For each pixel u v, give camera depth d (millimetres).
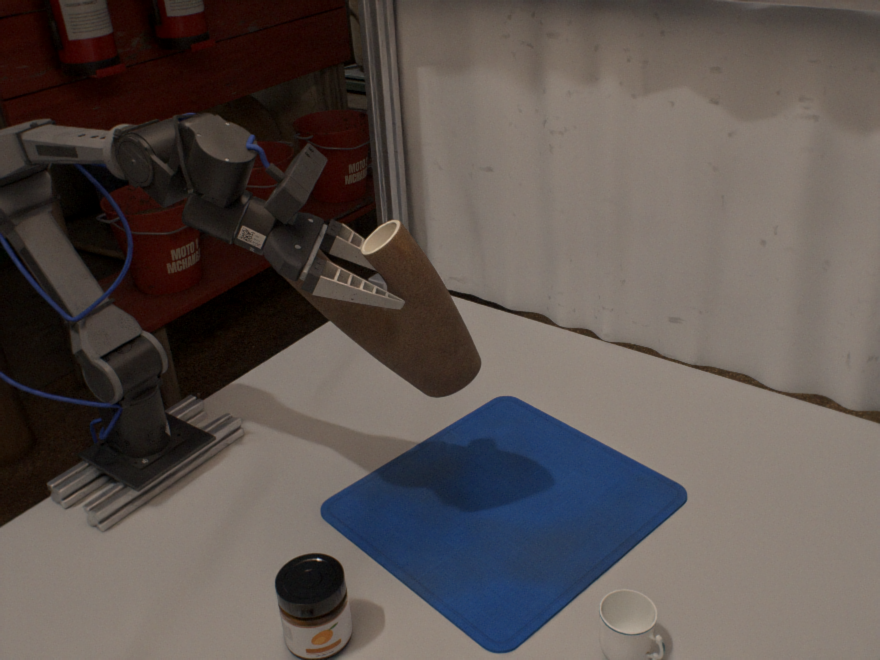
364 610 944
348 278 864
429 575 979
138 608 960
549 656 882
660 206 1256
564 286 1413
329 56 3220
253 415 1268
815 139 1086
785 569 969
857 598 929
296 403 1290
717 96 1141
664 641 892
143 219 2399
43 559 1032
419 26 1372
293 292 3240
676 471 1120
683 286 1285
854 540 1002
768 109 1114
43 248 1050
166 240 2457
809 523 1029
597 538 1017
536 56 1275
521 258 1454
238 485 1134
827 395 1245
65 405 2657
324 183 3080
